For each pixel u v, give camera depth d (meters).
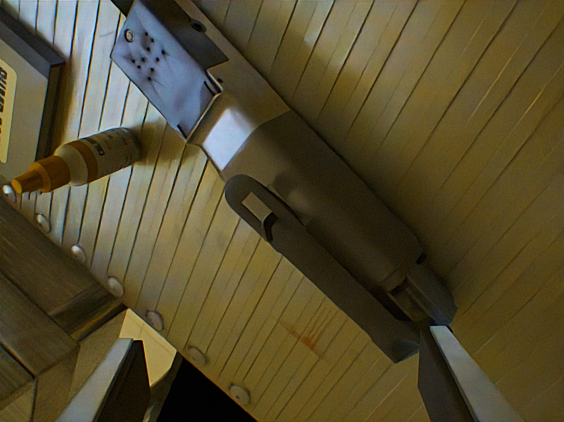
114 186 0.355
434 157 0.230
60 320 0.432
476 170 0.223
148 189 0.337
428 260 0.250
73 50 0.326
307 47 0.242
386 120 0.235
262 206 0.238
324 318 0.300
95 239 0.389
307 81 0.249
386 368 0.289
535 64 0.196
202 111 0.238
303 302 0.304
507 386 0.254
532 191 0.213
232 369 0.363
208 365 0.376
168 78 0.243
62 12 0.318
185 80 0.238
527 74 0.199
